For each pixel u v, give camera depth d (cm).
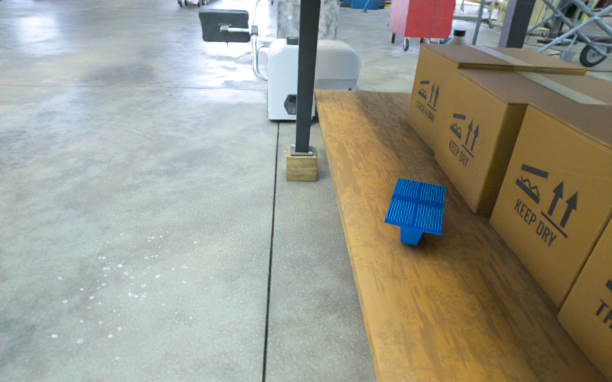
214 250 99.8
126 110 194.2
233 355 72.8
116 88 229.0
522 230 54.8
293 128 181.4
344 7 887.9
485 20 727.1
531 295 49.5
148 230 106.4
